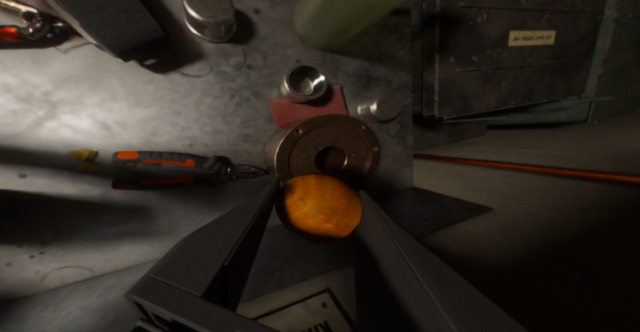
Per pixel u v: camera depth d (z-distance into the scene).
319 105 0.254
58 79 0.175
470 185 0.328
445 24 0.283
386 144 0.308
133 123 0.200
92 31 0.143
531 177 0.325
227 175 0.226
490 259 0.172
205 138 0.224
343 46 0.250
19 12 0.149
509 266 0.163
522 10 0.323
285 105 0.241
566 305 0.128
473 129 0.606
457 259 0.177
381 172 0.318
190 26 0.190
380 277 0.062
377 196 0.327
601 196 0.243
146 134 0.205
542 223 0.209
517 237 0.194
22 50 0.164
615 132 0.527
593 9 0.382
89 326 0.159
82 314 0.172
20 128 0.175
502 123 0.634
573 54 0.396
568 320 0.119
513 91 0.364
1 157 0.175
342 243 0.218
